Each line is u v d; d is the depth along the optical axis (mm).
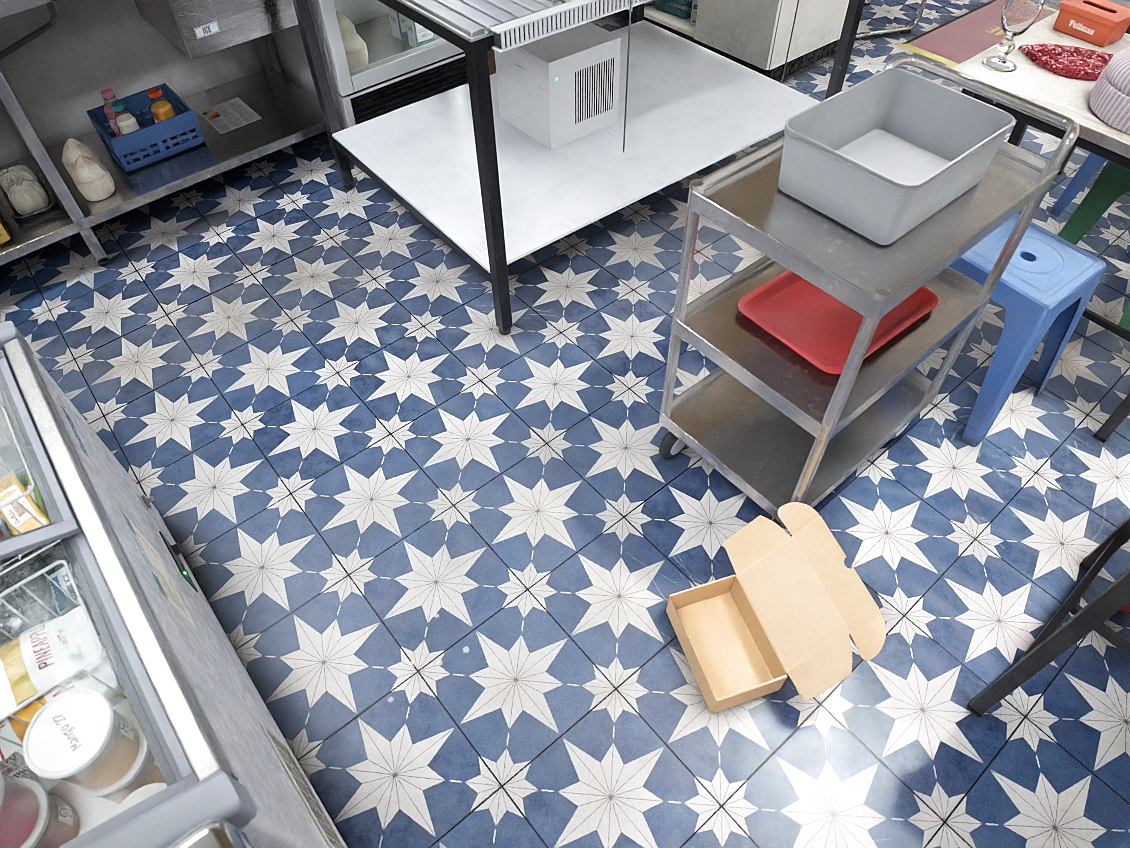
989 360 2099
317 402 2054
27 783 988
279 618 1640
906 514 1775
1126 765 1388
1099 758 1399
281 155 2908
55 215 2360
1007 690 1354
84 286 2415
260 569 1721
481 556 1731
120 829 753
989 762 1405
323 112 2510
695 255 2432
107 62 2633
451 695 1522
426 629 1617
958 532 1739
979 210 1282
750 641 1579
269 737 1264
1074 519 1752
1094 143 1564
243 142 2615
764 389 1422
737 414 1795
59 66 2539
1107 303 2247
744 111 2587
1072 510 1768
